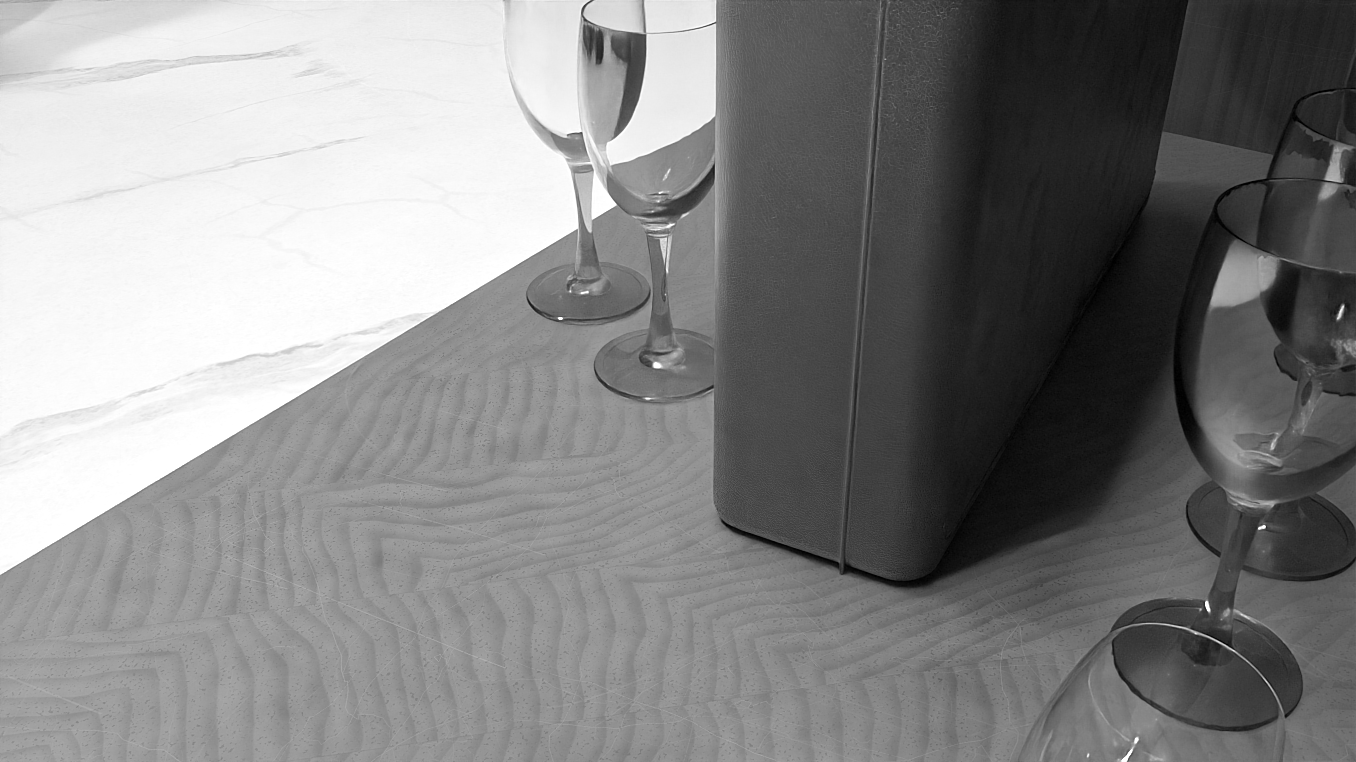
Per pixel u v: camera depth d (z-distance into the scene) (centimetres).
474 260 108.5
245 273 107.0
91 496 82.6
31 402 91.5
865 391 51.0
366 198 118.7
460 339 72.8
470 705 50.3
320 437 65.1
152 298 103.7
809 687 50.9
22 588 56.0
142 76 145.6
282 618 54.4
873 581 55.9
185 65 148.4
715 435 56.7
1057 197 57.9
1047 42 48.8
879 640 53.0
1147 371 69.4
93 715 50.0
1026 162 50.8
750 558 57.2
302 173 123.4
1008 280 53.4
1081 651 52.4
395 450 64.1
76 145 129.5
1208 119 94.4
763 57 46.2
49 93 141.5
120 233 113.3
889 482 52.6
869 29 43.8
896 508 53.2
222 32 157.9
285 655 52.6
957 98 43.7
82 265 108.4
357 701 50.5
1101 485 61.3
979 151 45.1
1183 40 92.9
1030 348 61.4
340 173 123.3
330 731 49.2
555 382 69.1
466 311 75.4
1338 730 48.8
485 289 77.5
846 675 51.4
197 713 50.1
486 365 70.5
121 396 92.0
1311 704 49.9
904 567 54.7
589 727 49.3
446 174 122.8
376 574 56.6
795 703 50.2
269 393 92.2
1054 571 56.3
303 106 137.6
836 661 52.0
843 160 46.6
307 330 99.3
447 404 67.4
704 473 62.4
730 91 47.6
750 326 52.2
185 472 62.8
